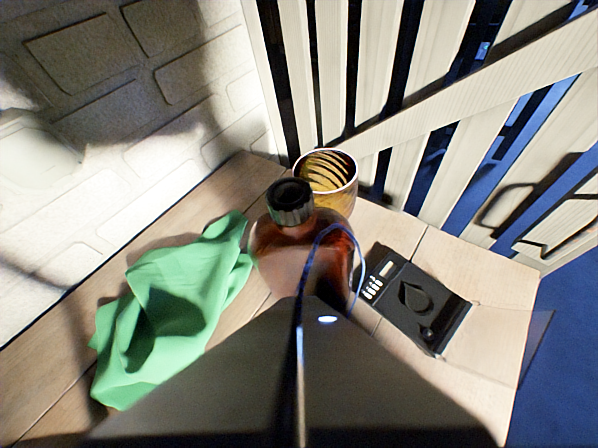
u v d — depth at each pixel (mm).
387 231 372
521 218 1320
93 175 359
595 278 1094
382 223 382
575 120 285
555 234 362
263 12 3298
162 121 407
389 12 340
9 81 261
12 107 265
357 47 2523
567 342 971
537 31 261
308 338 52
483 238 480
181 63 390
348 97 2336
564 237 356
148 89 372
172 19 357
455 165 421
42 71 280
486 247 490
